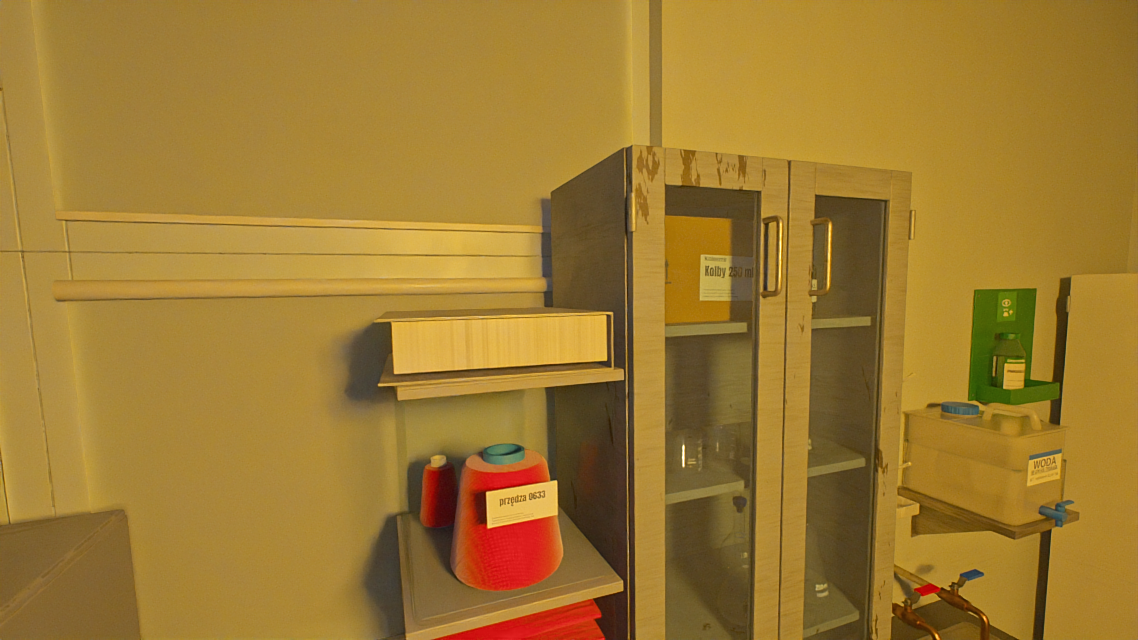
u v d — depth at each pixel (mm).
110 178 788
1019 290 1567
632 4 1087
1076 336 1579
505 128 1002
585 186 816
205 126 826
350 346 933
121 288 786
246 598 907
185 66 810
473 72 971
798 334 797
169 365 836
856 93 1270
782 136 1199
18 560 610
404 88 929
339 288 898
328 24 877
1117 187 1726
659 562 739
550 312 672
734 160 726
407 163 942
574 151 1057
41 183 767
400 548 780
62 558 614
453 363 595
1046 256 1614
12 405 777
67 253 785
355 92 901
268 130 858
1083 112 1620
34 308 776
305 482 926
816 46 1212
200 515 870
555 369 649
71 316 785
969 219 1465
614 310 739
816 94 1225
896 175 845
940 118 1386
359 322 935
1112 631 1536
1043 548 1751
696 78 1102
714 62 1115
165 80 802
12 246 761
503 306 1031
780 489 811
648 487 721
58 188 767
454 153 971
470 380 591
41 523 711
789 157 1211
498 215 1011
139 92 792
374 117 915
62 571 607
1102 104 1653
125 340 812
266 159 861
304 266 905
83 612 641
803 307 796
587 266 826
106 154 784
